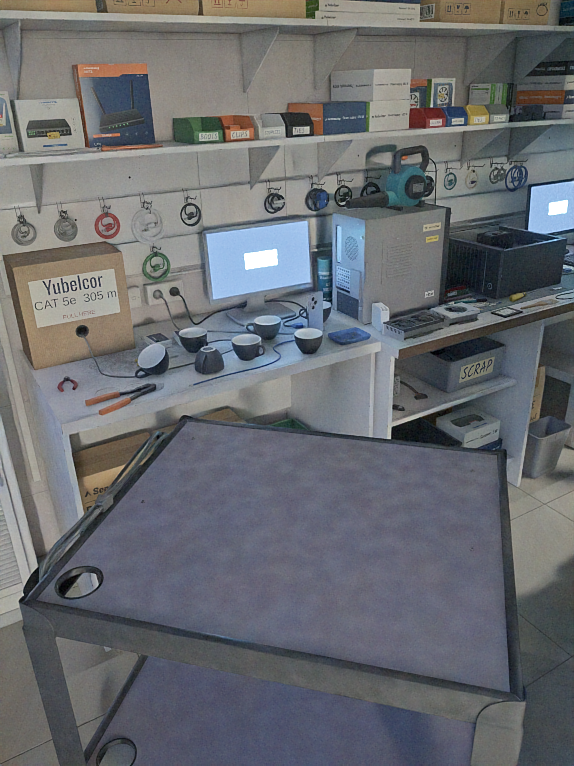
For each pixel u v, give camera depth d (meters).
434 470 1.158
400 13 2.317
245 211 2.477
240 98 2.328
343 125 2.292
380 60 2.567
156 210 2.223
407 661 0.776
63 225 2.151
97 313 2.108
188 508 1.071
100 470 2.253
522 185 3.108
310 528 1.015
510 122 2.667
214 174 2.360
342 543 0.979
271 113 2.314
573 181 3.195
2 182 2.012
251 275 2.394
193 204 2.320
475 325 2.341
